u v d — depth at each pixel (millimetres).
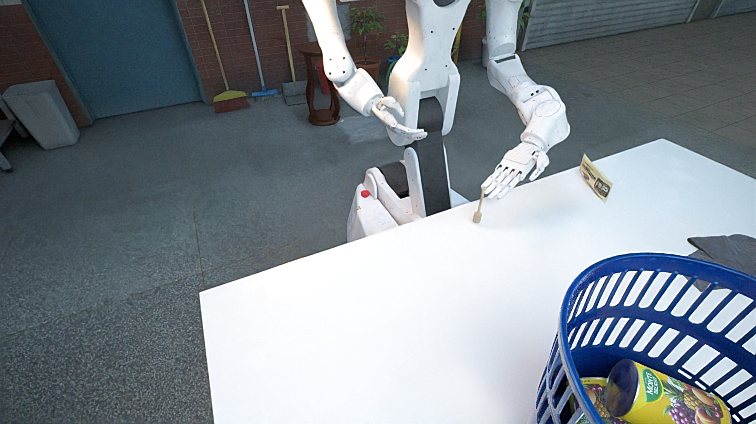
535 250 833
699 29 5351
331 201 2151
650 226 895
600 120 2977
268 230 1955
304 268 795
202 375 1337
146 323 1510
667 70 3932
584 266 794
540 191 1011
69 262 1782
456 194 1571
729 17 5985
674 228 888
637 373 438
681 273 417
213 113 3132
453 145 2666
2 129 2531
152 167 2459
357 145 2675
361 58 3575
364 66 3353
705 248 821
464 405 570
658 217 921
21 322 1516
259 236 1919
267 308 714
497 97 3365
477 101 3295
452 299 728
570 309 414
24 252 1837
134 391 1292
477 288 749
